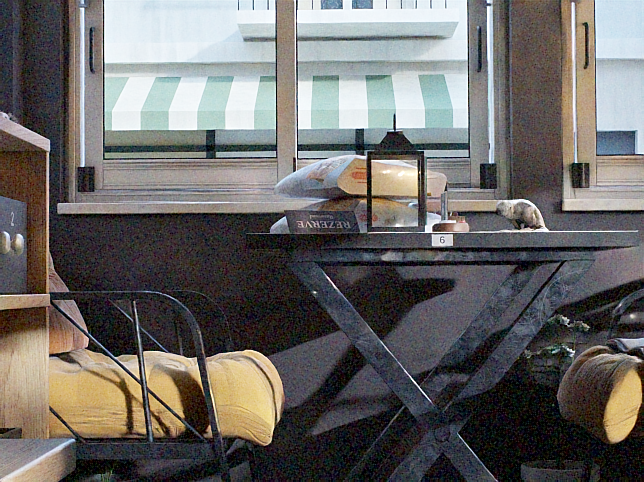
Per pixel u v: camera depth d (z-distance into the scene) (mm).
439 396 3711
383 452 3289
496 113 3794
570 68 3794
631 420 2701
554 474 3437
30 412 2405
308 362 3719
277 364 3720
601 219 3719
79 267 3737
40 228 2415
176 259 3733
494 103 3794
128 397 2721
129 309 3731
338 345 3719
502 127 3786
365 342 2659
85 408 2719
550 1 3740
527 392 3707
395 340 3717
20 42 3725
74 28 3814
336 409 3714
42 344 2408
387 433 3291
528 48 3737
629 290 3712
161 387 2723
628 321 3709
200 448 2667
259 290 3727
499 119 3787
